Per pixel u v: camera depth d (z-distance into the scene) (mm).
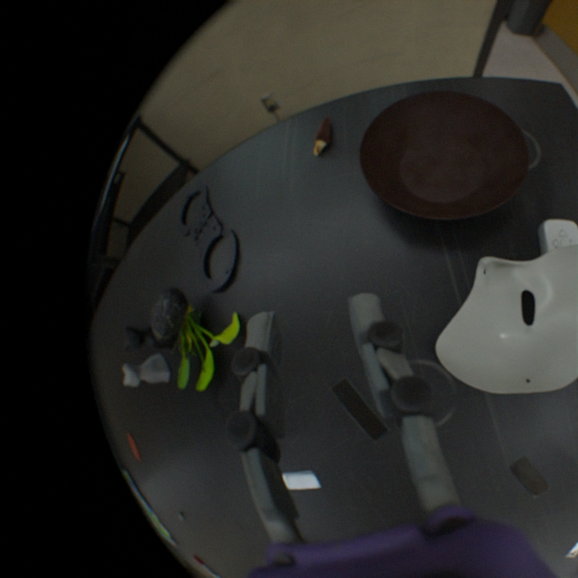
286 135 232
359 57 595
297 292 236
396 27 501
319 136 225
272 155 228
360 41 510
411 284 264
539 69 1389
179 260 184
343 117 251
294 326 234
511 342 269
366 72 699
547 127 311
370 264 256
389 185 244
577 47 1100
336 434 237
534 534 278
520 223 292
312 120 241
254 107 534
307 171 241
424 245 268
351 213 253
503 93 301
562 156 312
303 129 238
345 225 251
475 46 711
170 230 173
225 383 204
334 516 223
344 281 249
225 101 378
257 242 225
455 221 276
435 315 267
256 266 224
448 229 274
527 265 256
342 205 250
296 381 231
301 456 223
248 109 519
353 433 241
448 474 57
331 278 246
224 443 191
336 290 247
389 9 394
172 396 164
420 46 646
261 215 226
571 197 309
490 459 271
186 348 169
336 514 224
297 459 221
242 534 163
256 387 55
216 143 542
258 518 186
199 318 189
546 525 283
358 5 320
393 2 363
